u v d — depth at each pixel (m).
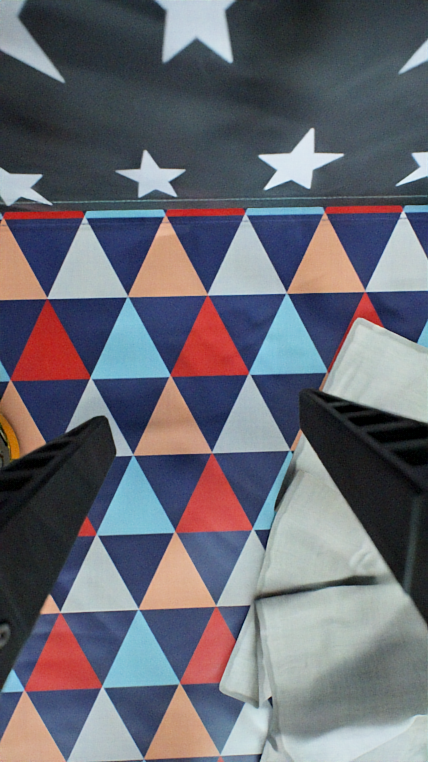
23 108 0.099
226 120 0.106
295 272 0.163
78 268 0.161
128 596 0.166
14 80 0.090
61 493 0.069
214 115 0.104
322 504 0.151
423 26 0.079
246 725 0.169
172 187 0.142
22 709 0.167
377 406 0.162
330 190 0.148
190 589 0.167
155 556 0.166
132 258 0.161
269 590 0.166
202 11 0.074
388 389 0.163
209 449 0.165
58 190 0.142
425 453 0.057
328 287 0.164
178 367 0.163
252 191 0.147
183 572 0.166
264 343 0.164
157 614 0.167
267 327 0.164
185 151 0.120
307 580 0.165
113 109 0.100
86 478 0.082
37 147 0.116
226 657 0.168
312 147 0.120
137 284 0.162
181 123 0.107
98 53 0.083
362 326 0.163
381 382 0.164
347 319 0.164
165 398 0.163
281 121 0.107
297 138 0.115
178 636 0.167
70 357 0.162
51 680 0.166
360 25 0.078
